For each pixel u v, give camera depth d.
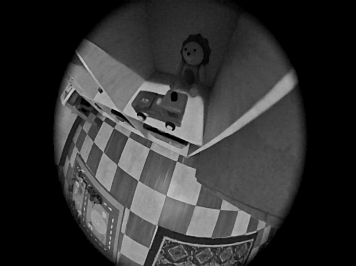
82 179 0.409
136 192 0.517
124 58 0.180
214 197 0.559
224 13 0.088
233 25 0.108
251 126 0.174
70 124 0.461
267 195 0.071
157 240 0.377
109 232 0.302
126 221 0.401
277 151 0.078
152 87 0.344
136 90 0.326
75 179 0.359
